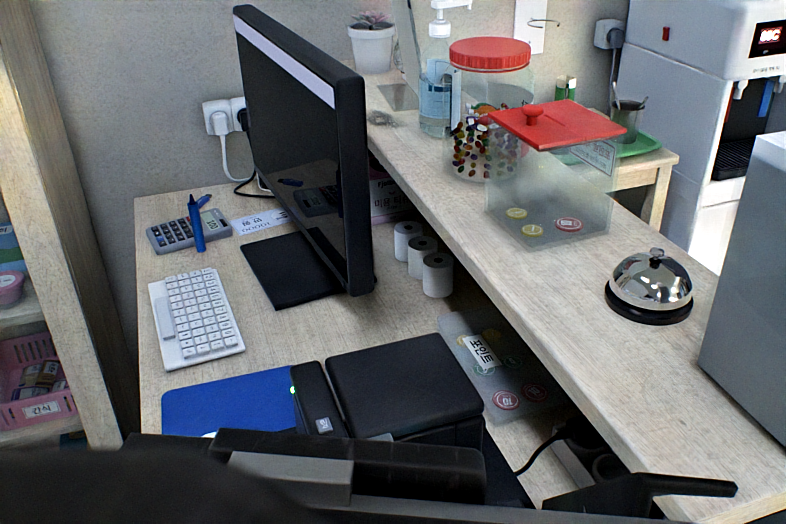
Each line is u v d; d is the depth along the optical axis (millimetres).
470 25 1575
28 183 1070
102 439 1349
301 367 667
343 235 929
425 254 1142
